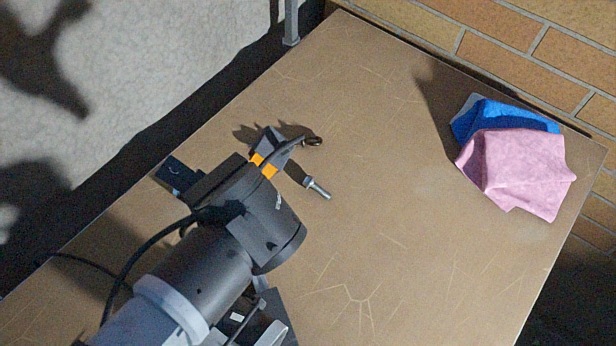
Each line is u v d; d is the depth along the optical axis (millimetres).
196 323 270
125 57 691
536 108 877
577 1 694
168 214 706
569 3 703
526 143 730
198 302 272
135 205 713
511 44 816
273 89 852
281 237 320
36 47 571
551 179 717
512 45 816
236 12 867
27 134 614
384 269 669
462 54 899
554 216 716
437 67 896
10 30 523
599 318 1213
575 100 812
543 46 779
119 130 775
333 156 774
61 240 802
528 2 743
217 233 304
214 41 831
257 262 309
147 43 703
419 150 786
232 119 810
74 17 594
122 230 689
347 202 727
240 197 308
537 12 745
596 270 1089
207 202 312
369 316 631
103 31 636
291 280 655
